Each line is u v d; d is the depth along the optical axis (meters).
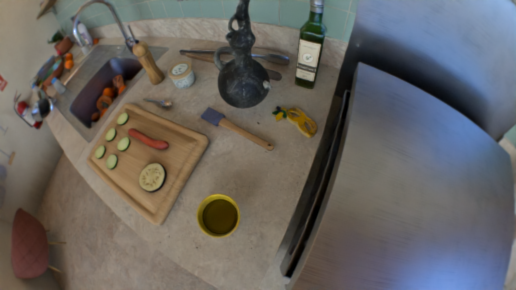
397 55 0.421
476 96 0.316
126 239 1.140
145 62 0.494
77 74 0.753
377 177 0.268
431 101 0.337
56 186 1.363
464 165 0.251
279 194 0.390
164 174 0.391
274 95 0.517
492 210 0.181
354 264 0.210
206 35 0.667
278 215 0.369
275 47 0.601
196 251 0.340
